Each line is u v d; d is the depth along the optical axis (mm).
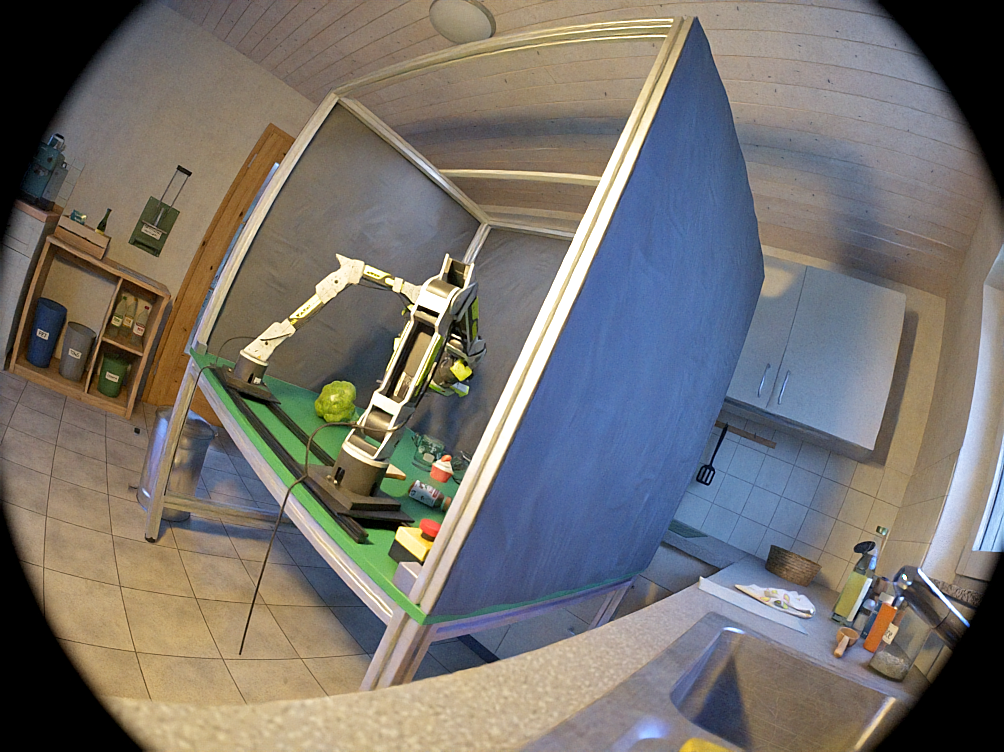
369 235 1798
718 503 1962
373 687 582
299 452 971
